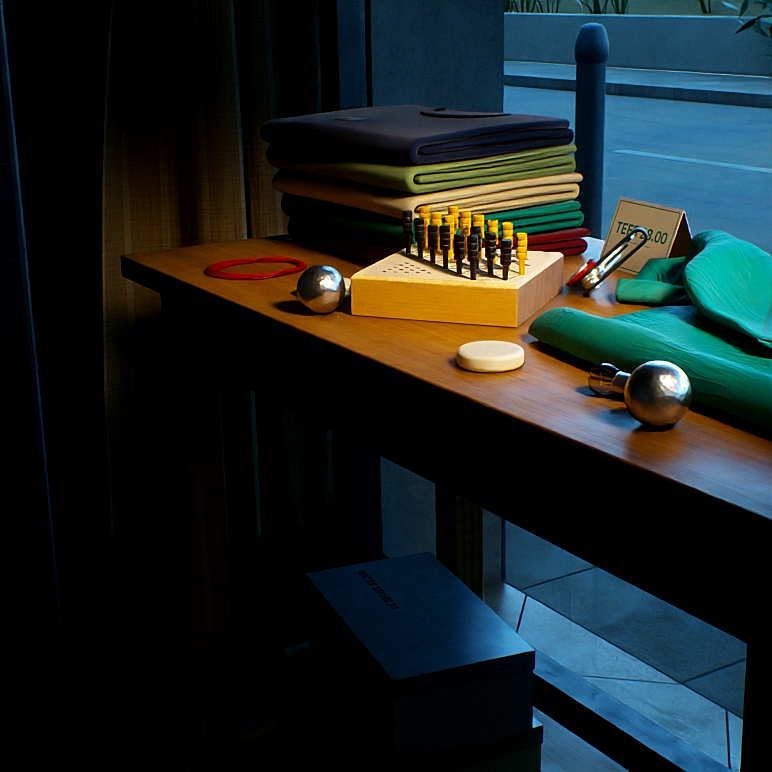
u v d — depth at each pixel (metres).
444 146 1.318
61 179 3.157
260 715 2.039
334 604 1.541
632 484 0.828
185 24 1.991
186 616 1.574
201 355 1.438
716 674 2.132
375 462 2.281
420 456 1.102
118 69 2.047
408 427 1.111
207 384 1.488
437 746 1.415
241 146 2.027
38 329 3.208
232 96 2.002
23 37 3.040
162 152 2.110
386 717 1.408
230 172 2.030
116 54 2.037
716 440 0.863
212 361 1.417
